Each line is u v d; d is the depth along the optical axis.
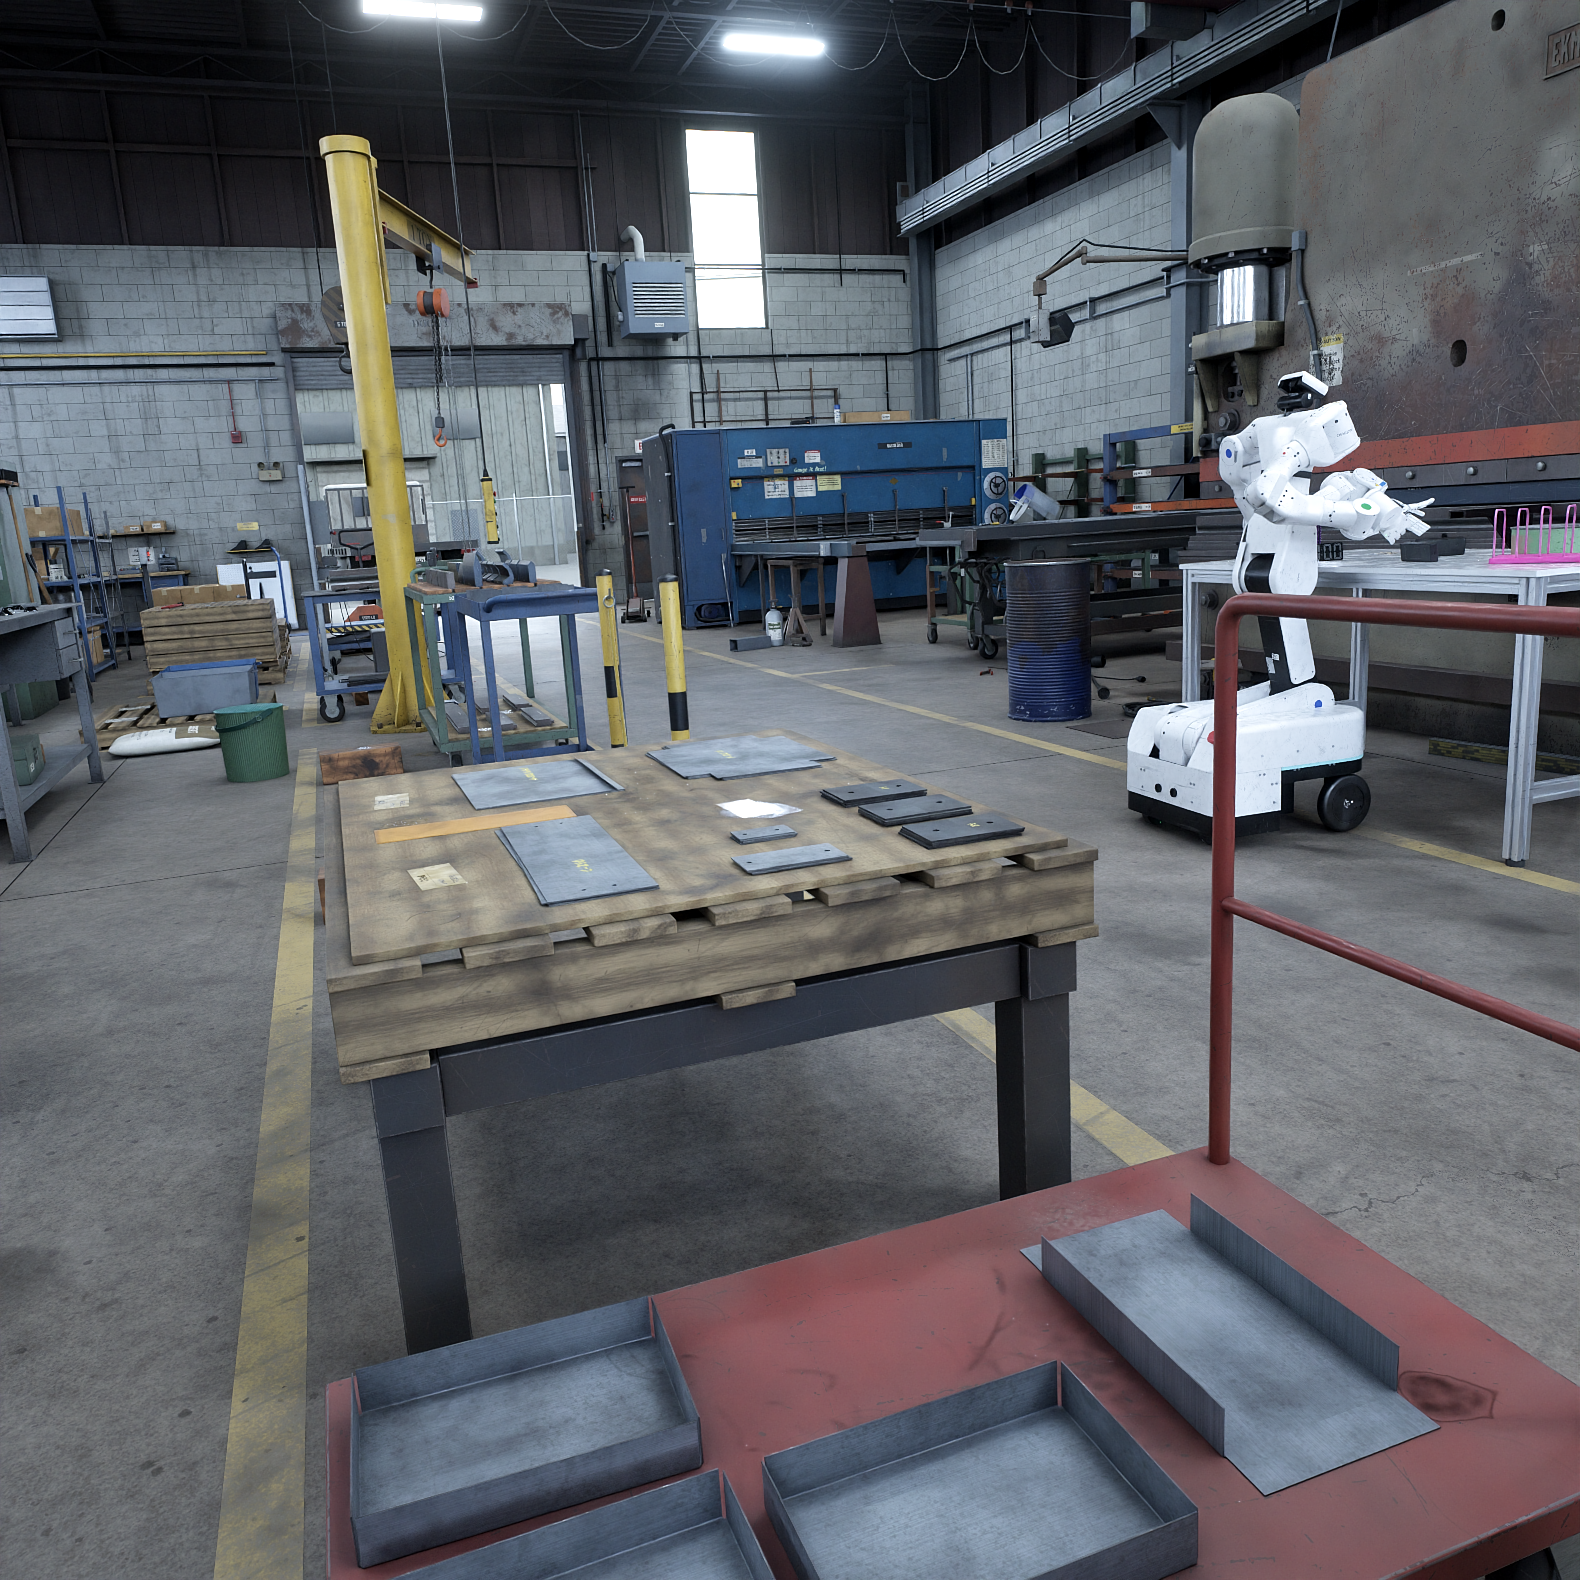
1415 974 1.243
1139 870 3.599
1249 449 3.963
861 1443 1.102
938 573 13.833
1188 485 13.785
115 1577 1.319
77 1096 2.517
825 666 9.009
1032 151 14.678
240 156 15.806
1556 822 3.826
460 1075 1.489
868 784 2.098
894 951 1.645
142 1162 2.224
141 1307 1.792
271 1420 1.542
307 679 10.345
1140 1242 1.424
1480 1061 2.292
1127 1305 1.315
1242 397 6.085
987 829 1.757
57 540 11.436
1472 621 1.124
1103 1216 1.483
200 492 16.198
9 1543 1.374
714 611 12.977
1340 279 5.429
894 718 6.535
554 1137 2.222
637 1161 2.119
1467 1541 0.999
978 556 8.621
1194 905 3.262
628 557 18.445
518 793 2.244
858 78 17.905
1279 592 3.788
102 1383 1.632
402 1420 1.210
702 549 12.770
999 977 1.733
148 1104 2.459
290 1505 1.402
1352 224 5.331
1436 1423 1.125
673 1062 1.583
